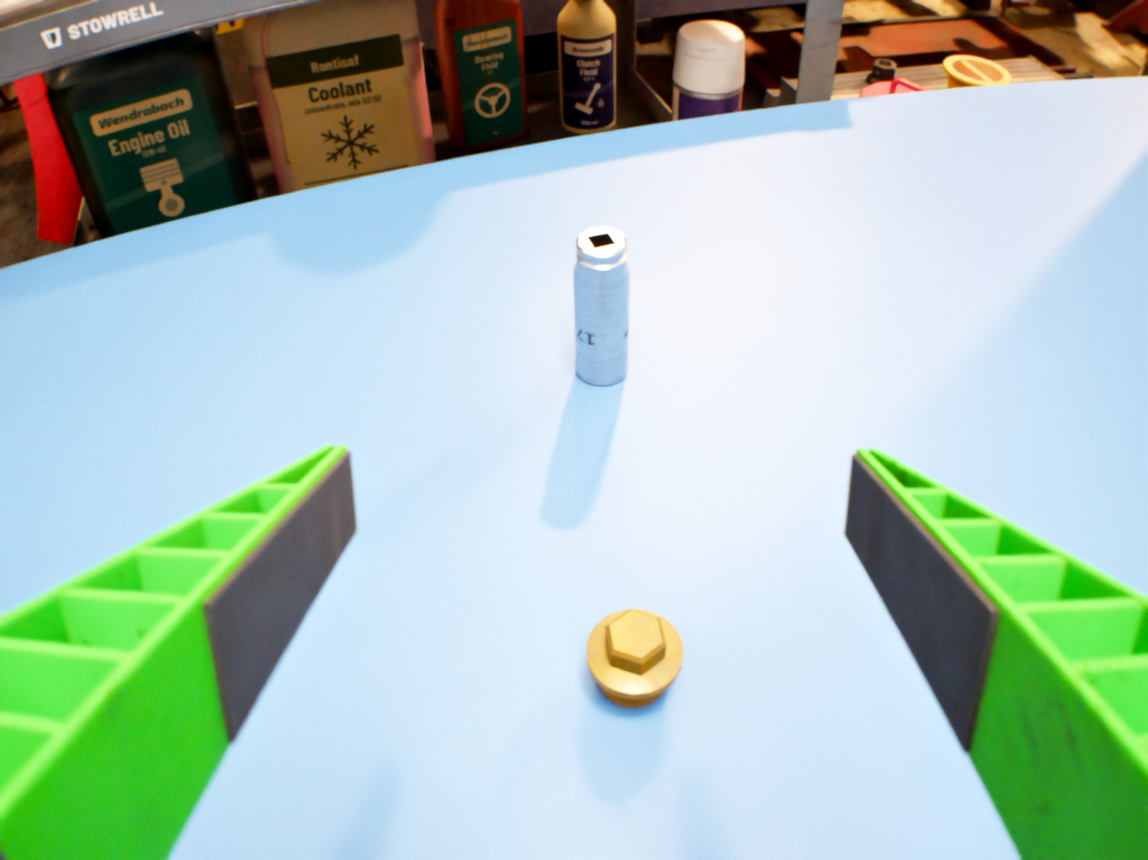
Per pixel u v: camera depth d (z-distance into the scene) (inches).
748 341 17.59
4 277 20.42
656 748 12.06
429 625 13.51
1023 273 18.97
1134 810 2.68
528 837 11.26
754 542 14.35
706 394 16.64
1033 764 3.51
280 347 17.97
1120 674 3.36
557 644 13.23
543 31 51.62
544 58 79.61
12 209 79.59
